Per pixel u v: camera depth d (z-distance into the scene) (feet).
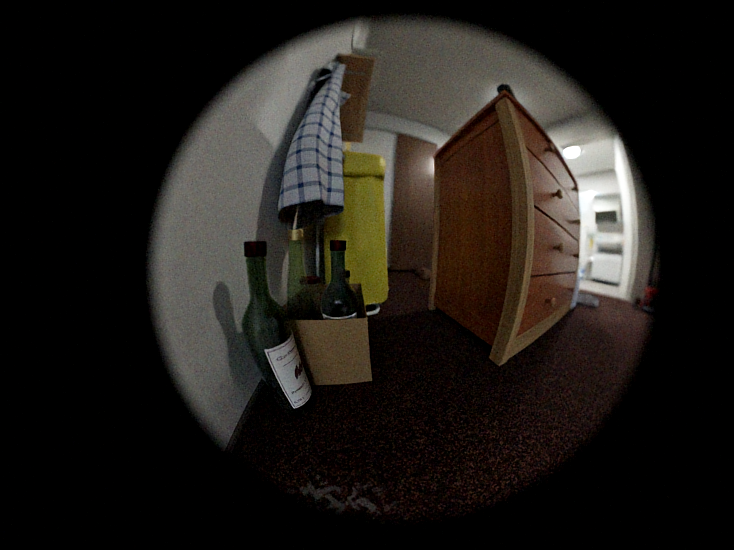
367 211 1.811
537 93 1.928
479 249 1.384
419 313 2.169
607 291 2.716
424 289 3.562
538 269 0.953
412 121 5.316
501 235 1.113
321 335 0.735
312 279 1.013
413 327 1.745
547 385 0.626
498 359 0.997
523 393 0.642
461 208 1.614
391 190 5.666
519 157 0.747
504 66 1.489
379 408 0.666
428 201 6.117
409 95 3.731
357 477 0.244
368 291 2.022
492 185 1.133
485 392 0.743
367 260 1.960
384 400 0.731
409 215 5.948
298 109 0.644
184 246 0.172
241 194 0.437
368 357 0.854
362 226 1.856
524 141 0.743
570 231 1.288
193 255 0.214
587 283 4.407
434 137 5.813
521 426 0.414
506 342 0.954
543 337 1.253
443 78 2.703
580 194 5.542
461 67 2.067
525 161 0.743
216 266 0.336
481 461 0.295
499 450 0.323
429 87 3.230
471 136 1.223
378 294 2.077
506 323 0.981
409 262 6.261
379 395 0.768
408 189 5.753
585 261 5.701
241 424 0.208
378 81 2.970
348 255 1.782
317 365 0.744
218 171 0.251
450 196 1.803
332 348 0.766
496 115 0.830
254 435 0.234
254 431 0.250
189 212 0.171
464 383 0.859
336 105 0.813
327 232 1.705
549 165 0.928
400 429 0.531
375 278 2.020
